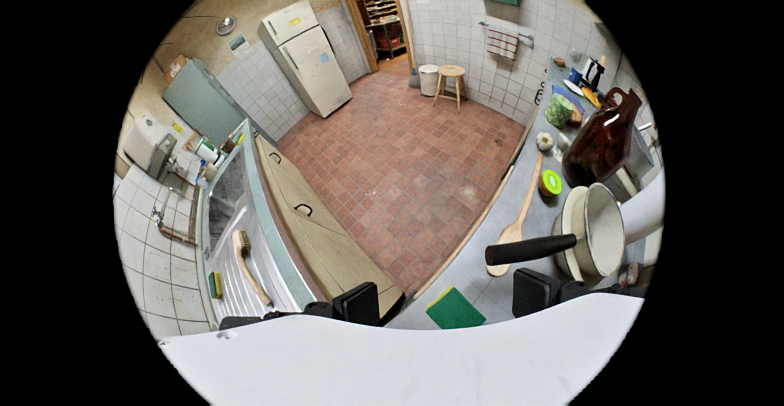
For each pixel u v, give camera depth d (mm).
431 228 1120
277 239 329
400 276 1025
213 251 380
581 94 295
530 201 229
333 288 385
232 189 708
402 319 212
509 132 1306
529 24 425
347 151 1633
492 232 238
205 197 600
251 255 330
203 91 631
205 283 325
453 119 1517
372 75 2393
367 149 1578
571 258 126
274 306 260
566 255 133
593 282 88
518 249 119
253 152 568
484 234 241
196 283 282
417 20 1086
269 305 263
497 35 702
